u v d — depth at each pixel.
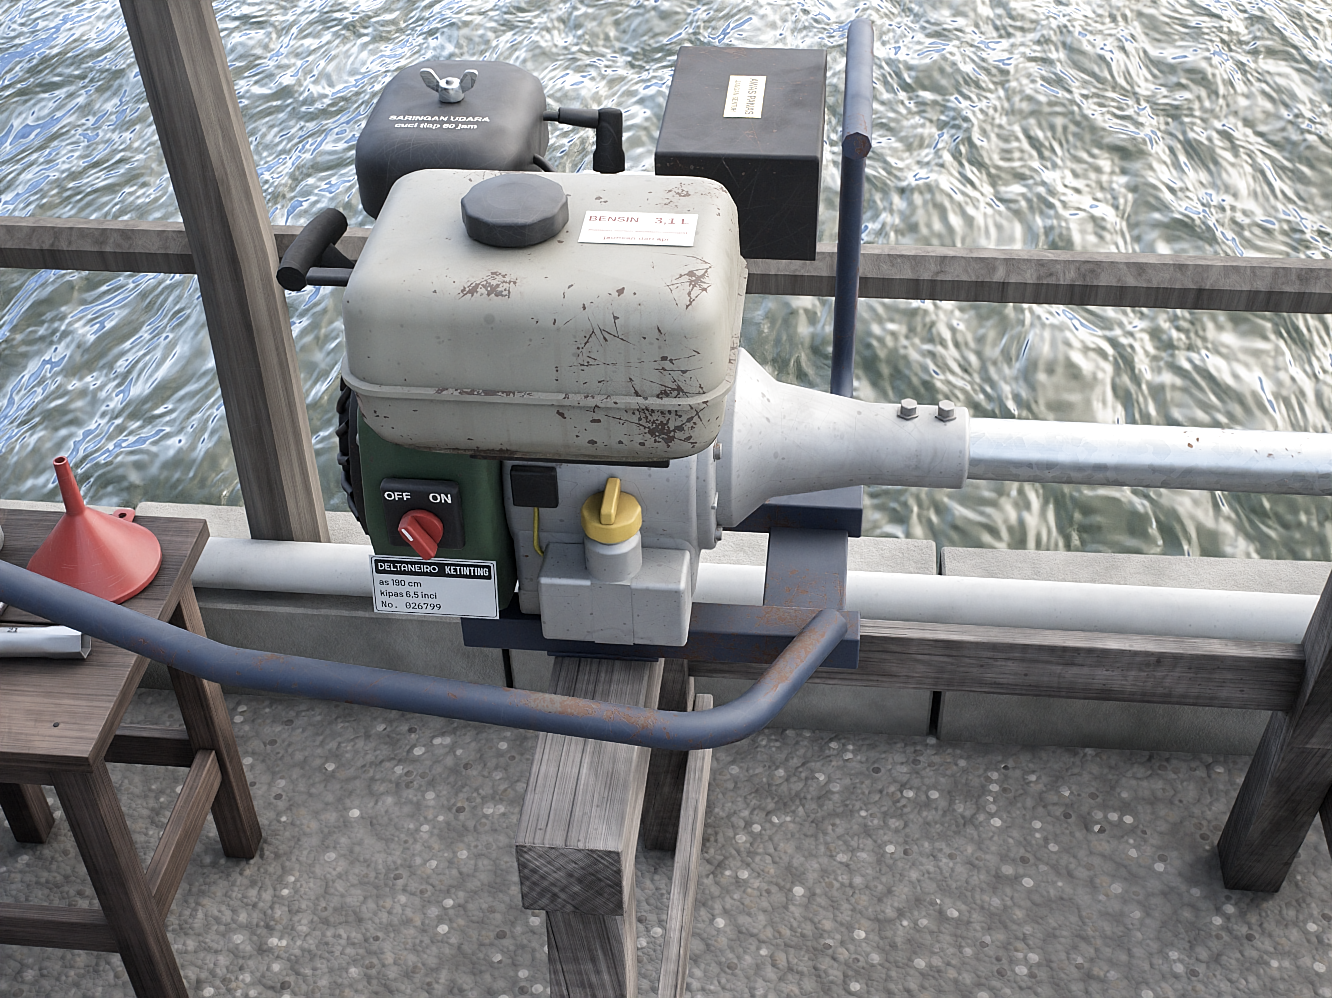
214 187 1.642
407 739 1.961
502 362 0.912
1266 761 1.630
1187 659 1.529
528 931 1.750
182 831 1.638
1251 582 1.921
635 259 0.916
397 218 0.957
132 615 1.042
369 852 1.834
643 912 1.765
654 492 1.081
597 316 0.891
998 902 1.764
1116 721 1.894
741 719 1.046
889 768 1.909
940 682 1.581
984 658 1.555
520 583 1.152
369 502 1.072
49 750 1.359
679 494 1.080
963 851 1.816
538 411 0.930
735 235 0.975
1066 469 1.111
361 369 0.929
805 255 1.083
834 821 1.852
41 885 1.810
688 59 1.148
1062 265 1.694
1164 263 1.685
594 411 0.926
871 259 1.713
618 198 0.968
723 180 1.055
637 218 0.948
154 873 1.595
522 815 1.077
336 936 1.750
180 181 1.648
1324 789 1.608
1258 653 1.521
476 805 1.882
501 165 1.081
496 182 0.948
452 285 0.903
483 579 1.098
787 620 1.161
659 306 0.888
